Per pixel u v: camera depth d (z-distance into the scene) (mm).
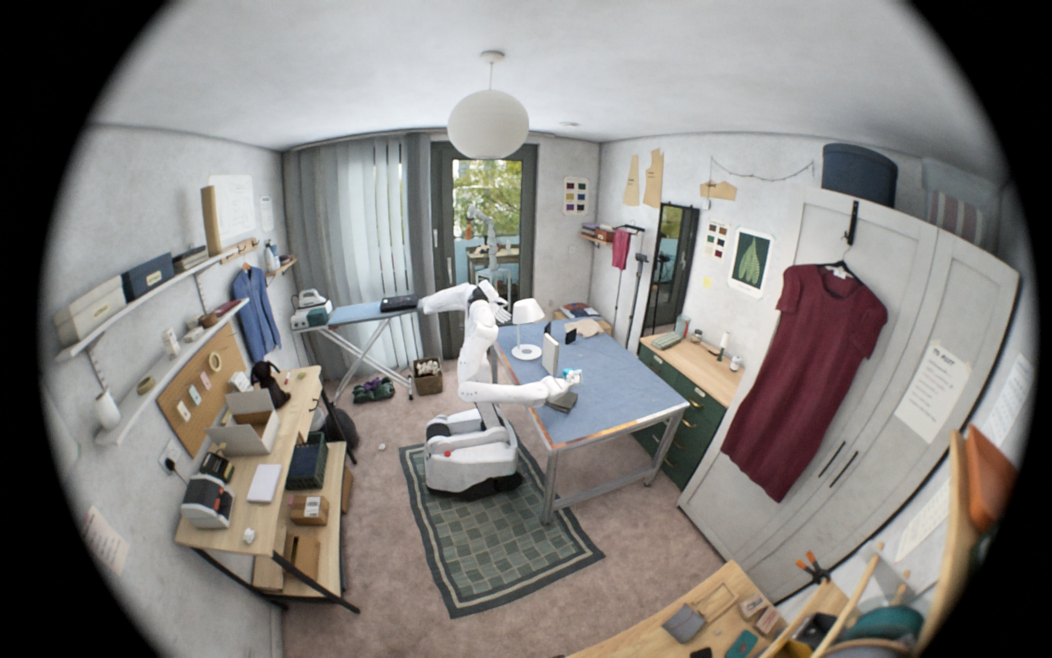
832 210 679
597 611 1109
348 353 2812
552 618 1081
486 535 1546
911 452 410
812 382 814
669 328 2414
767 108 874
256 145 1253
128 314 379
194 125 514
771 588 879
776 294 996
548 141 2632
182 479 534
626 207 2686
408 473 1912
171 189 548
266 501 694
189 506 426
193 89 294
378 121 1632
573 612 1111
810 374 828
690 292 2152
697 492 1513
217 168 888
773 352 985
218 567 487
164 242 576
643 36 613
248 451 849
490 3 482
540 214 2965
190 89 281
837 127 686
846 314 662
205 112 484
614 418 1451
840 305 682
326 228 2225
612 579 1285
